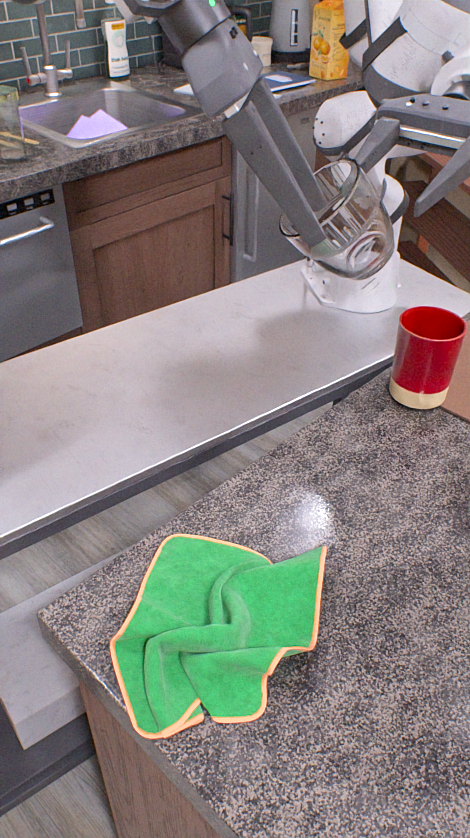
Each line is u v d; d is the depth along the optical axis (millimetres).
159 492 2051
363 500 776
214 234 2159
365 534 737
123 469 987
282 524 746
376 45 831
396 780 541
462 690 600
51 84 2007
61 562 1843
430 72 800
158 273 2068
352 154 1140
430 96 708
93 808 1370
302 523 748
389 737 567
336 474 808
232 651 587
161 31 2336
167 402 1109
